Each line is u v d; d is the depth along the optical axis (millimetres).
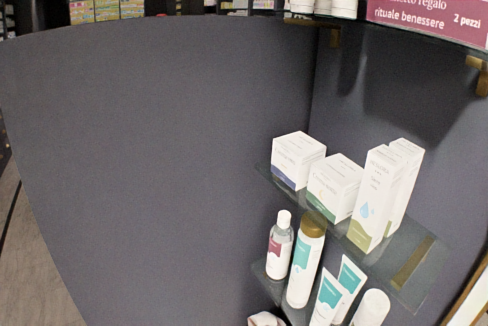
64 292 1555
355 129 440
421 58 308
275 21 429
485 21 143
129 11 9691
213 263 567
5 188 2443
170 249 481
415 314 372
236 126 466
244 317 747
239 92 443
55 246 339
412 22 201
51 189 310
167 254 481
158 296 508
